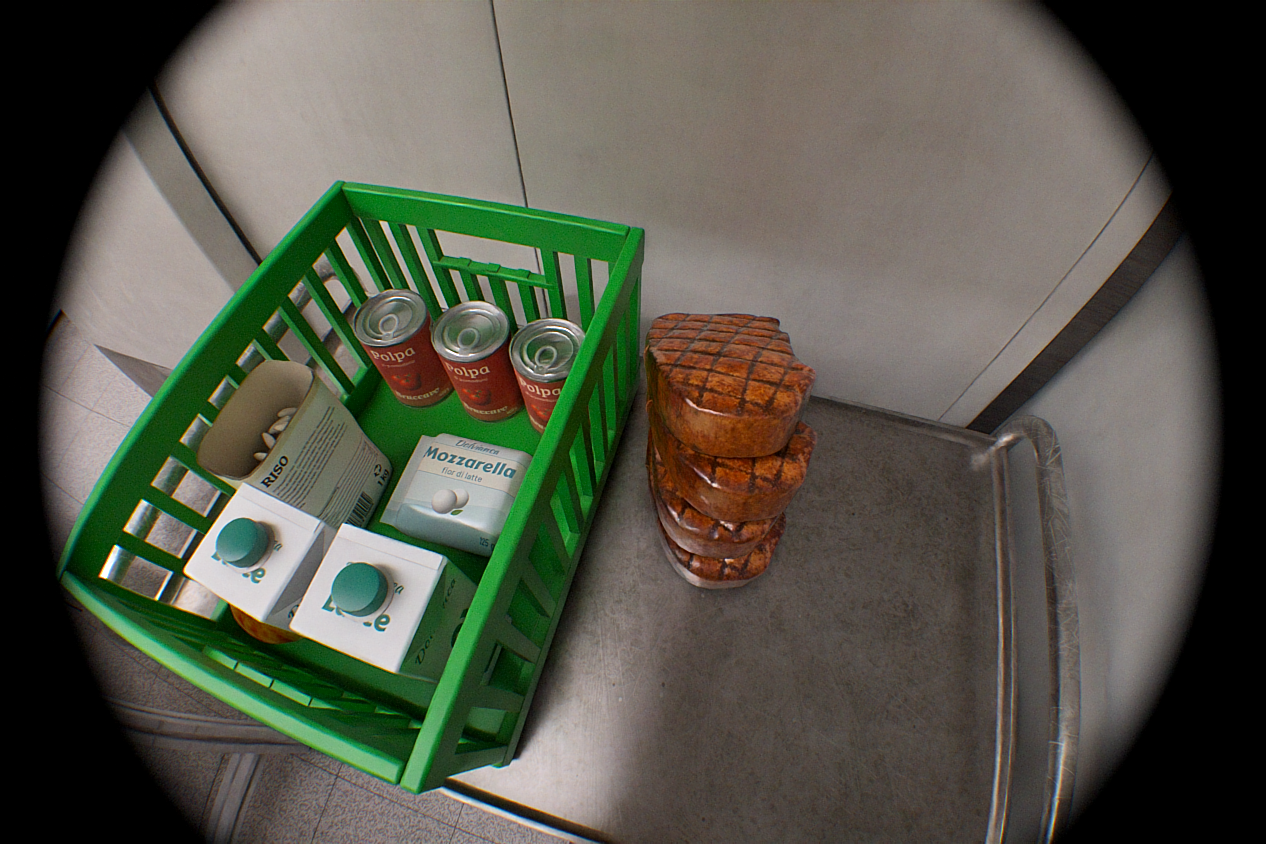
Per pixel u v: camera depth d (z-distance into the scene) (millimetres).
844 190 477
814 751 413
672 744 417
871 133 424
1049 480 445
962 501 528
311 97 538
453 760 259
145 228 707
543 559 480
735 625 467
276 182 671
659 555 500
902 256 517
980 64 348
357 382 546
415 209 446
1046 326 528
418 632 273
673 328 470
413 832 1017
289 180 662
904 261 521
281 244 407
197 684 238
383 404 567
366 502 481
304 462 387
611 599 478
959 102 378
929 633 460
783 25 372
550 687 440
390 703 415
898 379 670
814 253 547
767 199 510
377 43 466
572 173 547
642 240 411
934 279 527
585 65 443
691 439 369
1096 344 534
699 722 426
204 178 694
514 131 525
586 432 385
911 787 395
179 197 656
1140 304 466
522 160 549
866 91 396
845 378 698
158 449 332
